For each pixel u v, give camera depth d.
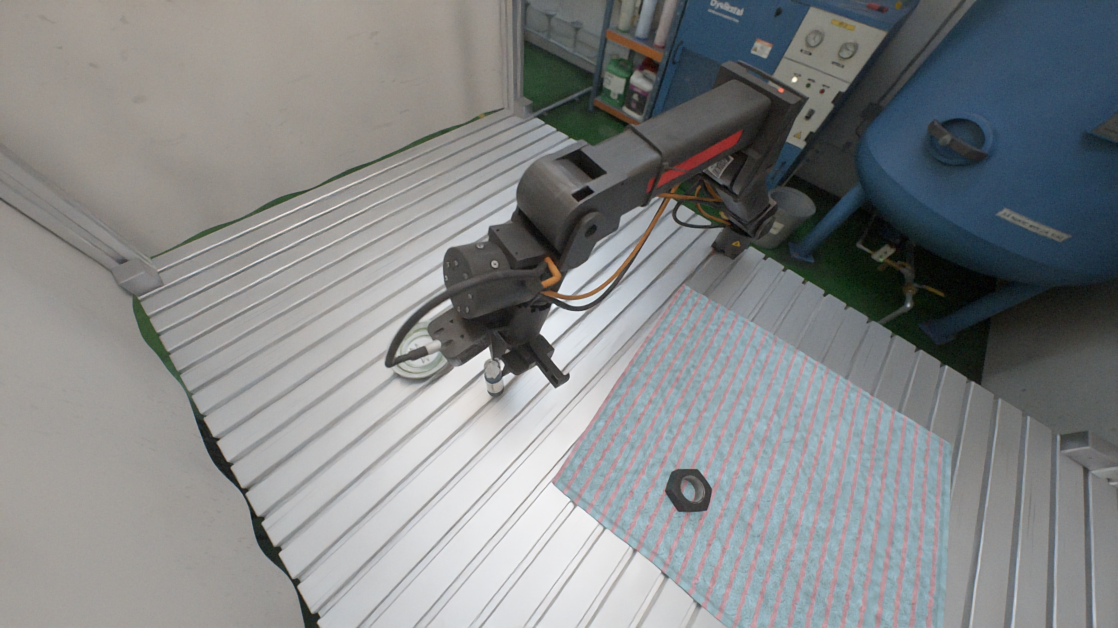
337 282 0.594
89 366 0.349
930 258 2.151
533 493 0.450
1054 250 1.178
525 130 0.898
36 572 0.194
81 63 0.420
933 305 1.929
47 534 0.215
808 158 2.244
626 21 2.260
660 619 0.381
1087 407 1.203
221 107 0.545
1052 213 1.118
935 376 0.590
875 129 1.565
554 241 0.273
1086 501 0.498
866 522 0.450
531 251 0.287
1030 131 1.072
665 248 0.704
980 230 1.257
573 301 0.610
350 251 0.628
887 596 0.407
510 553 0.403
